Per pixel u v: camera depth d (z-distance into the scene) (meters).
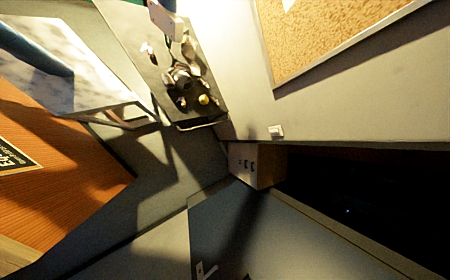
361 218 3.384
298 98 0.387
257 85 0.500
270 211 0.892
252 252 0.648
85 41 0.866
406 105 0.225
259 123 0.632
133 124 0.969
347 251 0.543
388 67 0.219
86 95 0.457
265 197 1.063
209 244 0.763
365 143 0.303
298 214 0.802
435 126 0.212
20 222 0.354
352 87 0.271
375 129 0.278
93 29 0.881
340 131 0.339
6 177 0.382
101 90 0.478
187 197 1.445
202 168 1.516
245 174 1.258
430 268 1.394
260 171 1.055
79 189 0.565
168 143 1.258
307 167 2.848
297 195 3.227
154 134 1.176
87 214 0.531
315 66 0.299
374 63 0.229
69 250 0.938
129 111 0.876
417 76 0.200
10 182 0.383
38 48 0.326
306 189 2.368
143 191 1.177
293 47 0.314
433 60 0.183
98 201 0.615
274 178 1.198
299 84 0.361
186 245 0.905
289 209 0.863
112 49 0.948
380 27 0.197
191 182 1.453
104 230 1.043
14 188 0.383
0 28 0.260
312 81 0.329
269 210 0.904
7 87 0.547
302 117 0.412
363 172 2.138
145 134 1.134
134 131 1.085
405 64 0.203
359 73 0.251
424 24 0.174
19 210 0.366
